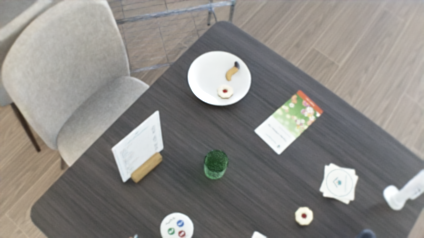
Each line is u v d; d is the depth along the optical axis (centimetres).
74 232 123.4
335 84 233.1
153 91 143.2
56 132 167.1
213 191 129.2
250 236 123.6
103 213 126.0
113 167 132.1
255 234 123.2
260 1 256.9
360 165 132.9
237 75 145.4
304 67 237.4
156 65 220.2
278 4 256.2
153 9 253.0
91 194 128.4
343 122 139.2
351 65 238.7
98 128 168.3
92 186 129.4
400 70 238.1
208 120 139.0
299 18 252.0
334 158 133.9
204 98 140.4
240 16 251.6
